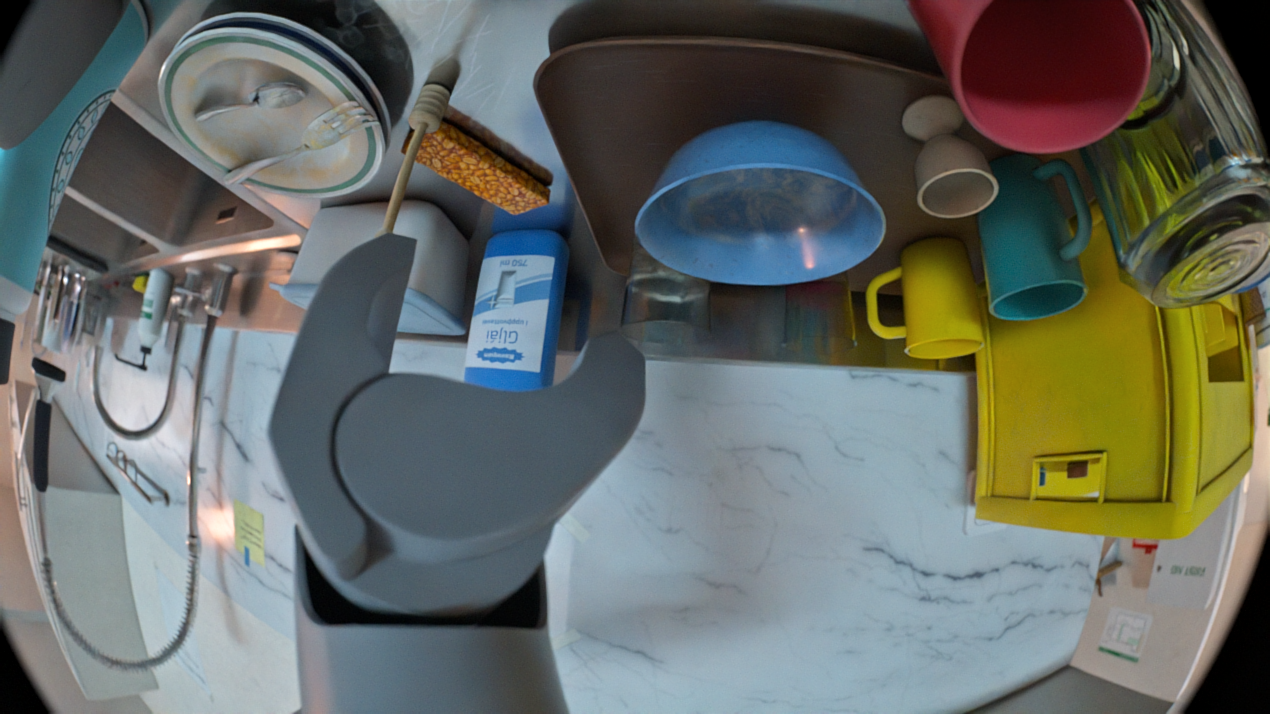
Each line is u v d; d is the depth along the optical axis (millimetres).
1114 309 170
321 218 360
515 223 402
